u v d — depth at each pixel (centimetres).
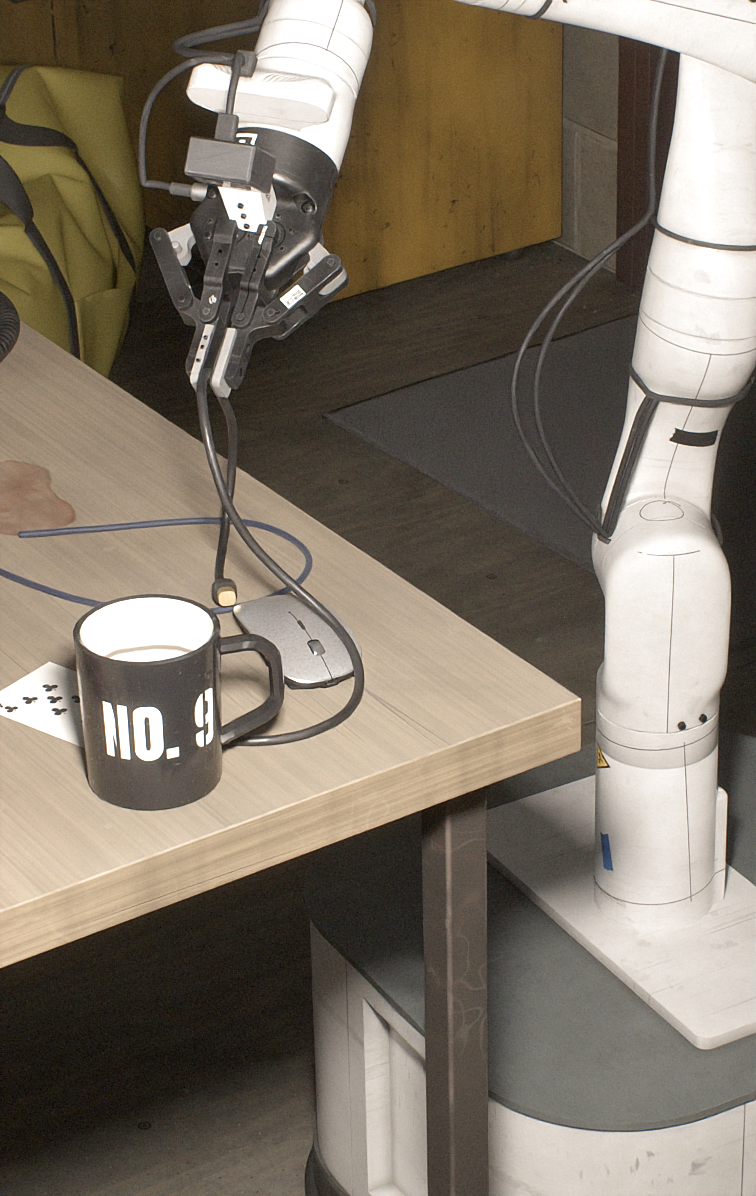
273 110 202.8
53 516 220.3
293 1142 283.4
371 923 258.6
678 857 252.4
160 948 309.4
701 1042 243.1
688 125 232.5
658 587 241.2
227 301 205.9
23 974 306.1
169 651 191.1
